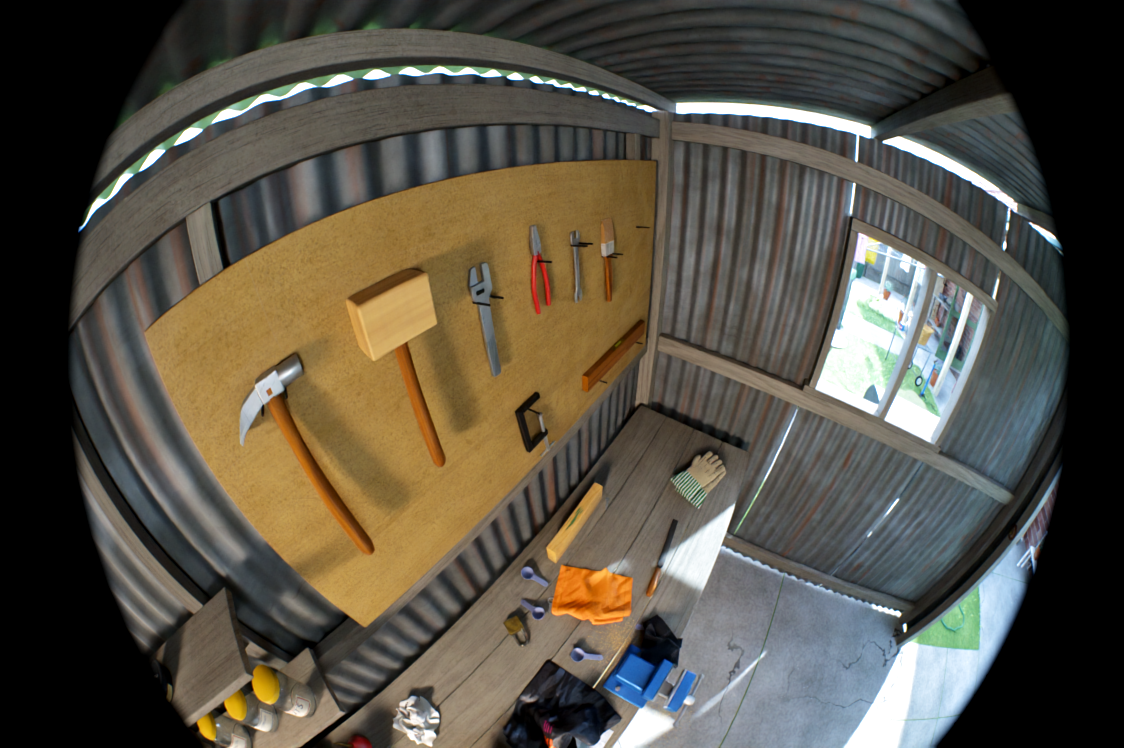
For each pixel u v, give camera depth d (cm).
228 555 24.9
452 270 49.4
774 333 112.0
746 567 162.2
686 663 121.7
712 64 54.6
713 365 131.6
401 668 66.5
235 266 20.8
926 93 17.0
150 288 11.6
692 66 58.1
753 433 135.6
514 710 56.6
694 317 132.6
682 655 126.0
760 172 90.8
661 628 74.0
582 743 48.8
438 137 44.2
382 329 35.6
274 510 29.6
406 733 44.7
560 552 96.5
